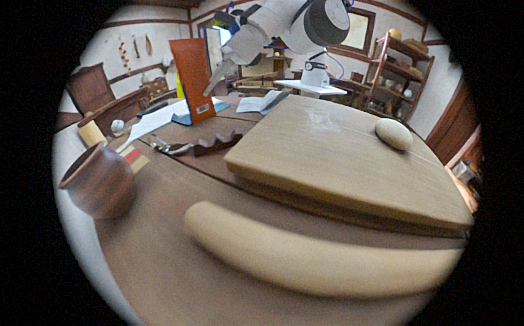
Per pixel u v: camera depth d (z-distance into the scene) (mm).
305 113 213
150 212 102
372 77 1233
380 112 1227
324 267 51
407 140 121
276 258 58
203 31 1531
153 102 1333
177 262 72
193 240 90
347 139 153
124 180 90
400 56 779
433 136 628
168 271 63
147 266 60
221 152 182
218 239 66
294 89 1493
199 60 170
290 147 135
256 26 155
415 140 182
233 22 137
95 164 55
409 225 85
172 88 1858
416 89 815
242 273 74
